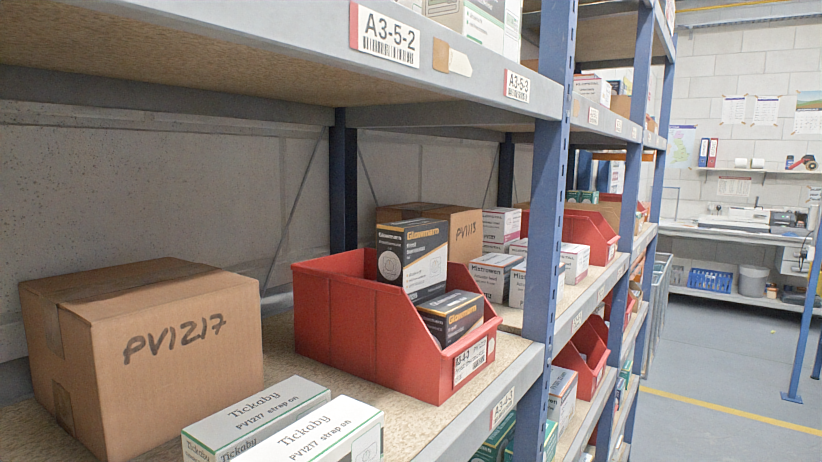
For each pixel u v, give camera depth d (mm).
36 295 442
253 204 759
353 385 555
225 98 667
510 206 1620
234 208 729
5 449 411
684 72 4931
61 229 532
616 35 1684
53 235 525
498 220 1097
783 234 4096
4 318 497
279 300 816
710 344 3849
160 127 620
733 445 2454
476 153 1439
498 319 607
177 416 439
